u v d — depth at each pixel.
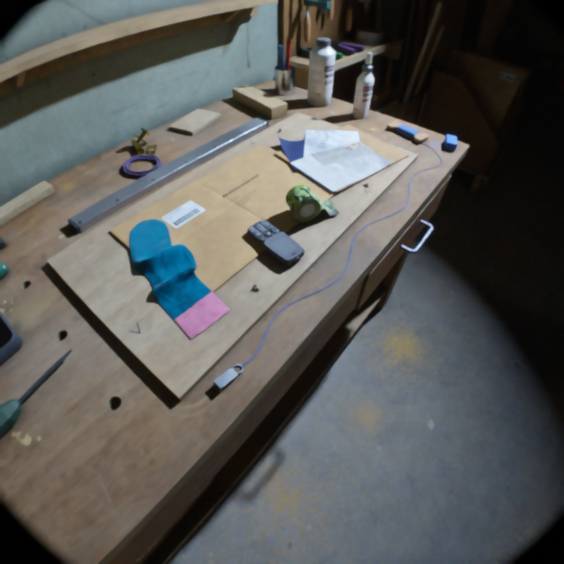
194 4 0.819
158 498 0.345
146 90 0.874
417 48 1.847
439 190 0.829
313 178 0.729
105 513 0.330
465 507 0.957
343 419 1.159
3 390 0.416
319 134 0.876
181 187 0.715
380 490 1.004
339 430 1.134
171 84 0.925
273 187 0.710
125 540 0.323
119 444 0.382
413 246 1.748
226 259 0.568
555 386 1.221
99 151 0.858
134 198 0.700
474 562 0.839
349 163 0.777
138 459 0.372
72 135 0.776
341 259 0.593
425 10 1.704
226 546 0.895
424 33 1.830
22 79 0.575
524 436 1.099
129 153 0.839
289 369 0.503
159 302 0.509
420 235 1.806
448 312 1.468
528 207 2.011
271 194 0.693
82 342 0.474
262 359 0.463
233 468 0.909
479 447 1.083
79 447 0.376
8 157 0.676
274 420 1.003
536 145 2.618
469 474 1.025
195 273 0.546
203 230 0.616
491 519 0.924
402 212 0.685
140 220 0.634
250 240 0.600
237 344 0.478
